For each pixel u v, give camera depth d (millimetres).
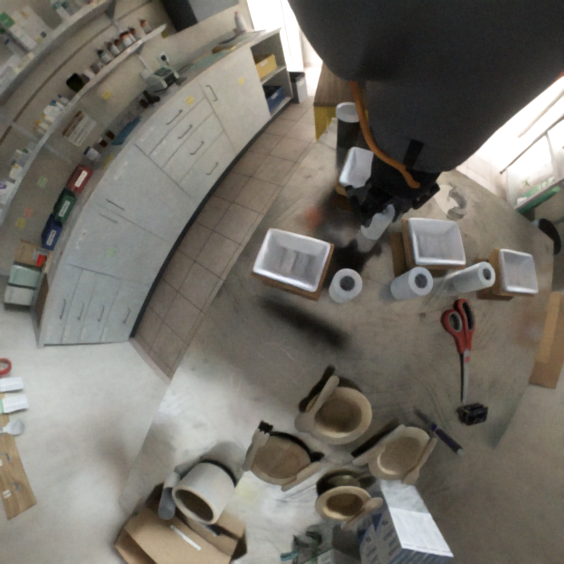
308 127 1527
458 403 227
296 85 1400
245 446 303
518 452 353
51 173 628
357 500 216
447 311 266
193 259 1487
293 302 341
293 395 308
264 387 322
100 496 310
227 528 254
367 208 249
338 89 401
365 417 246
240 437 309
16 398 330
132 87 733
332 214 357
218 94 944
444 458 204
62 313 731
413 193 151
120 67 578
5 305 575
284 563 198
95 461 418
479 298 255
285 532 230
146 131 751
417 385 260
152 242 1227
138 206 987
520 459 325
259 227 386
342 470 252
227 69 841
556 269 524
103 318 1072
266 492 269
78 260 767
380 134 108
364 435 262
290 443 278
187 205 1346
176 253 1546
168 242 1370
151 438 349
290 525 234
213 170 1322
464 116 50
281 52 1037
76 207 706
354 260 331
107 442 539
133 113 826
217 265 1422
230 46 801
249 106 1225
